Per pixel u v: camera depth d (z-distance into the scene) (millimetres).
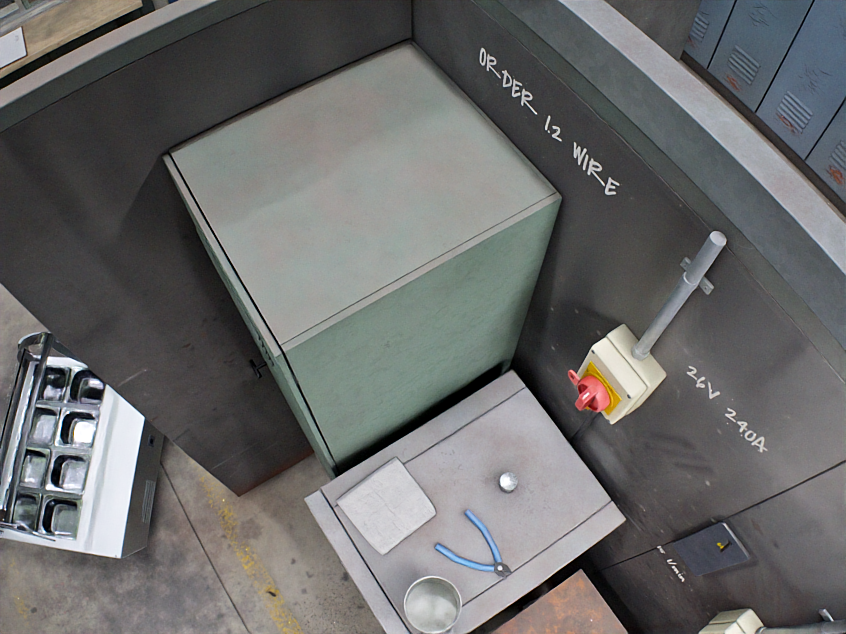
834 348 627
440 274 935
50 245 1013
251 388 1848
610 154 817
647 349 937
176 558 2396
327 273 903
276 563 2398
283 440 2304
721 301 766
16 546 2385
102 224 1052
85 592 2318
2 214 902
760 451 833
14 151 835
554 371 1337
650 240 835
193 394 1683
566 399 1355
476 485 1309
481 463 1329
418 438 1353
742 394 814
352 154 998
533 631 1526
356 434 1289
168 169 1012
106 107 880
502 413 1377
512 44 875
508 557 1243
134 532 2294
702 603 1235
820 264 588
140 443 2403
